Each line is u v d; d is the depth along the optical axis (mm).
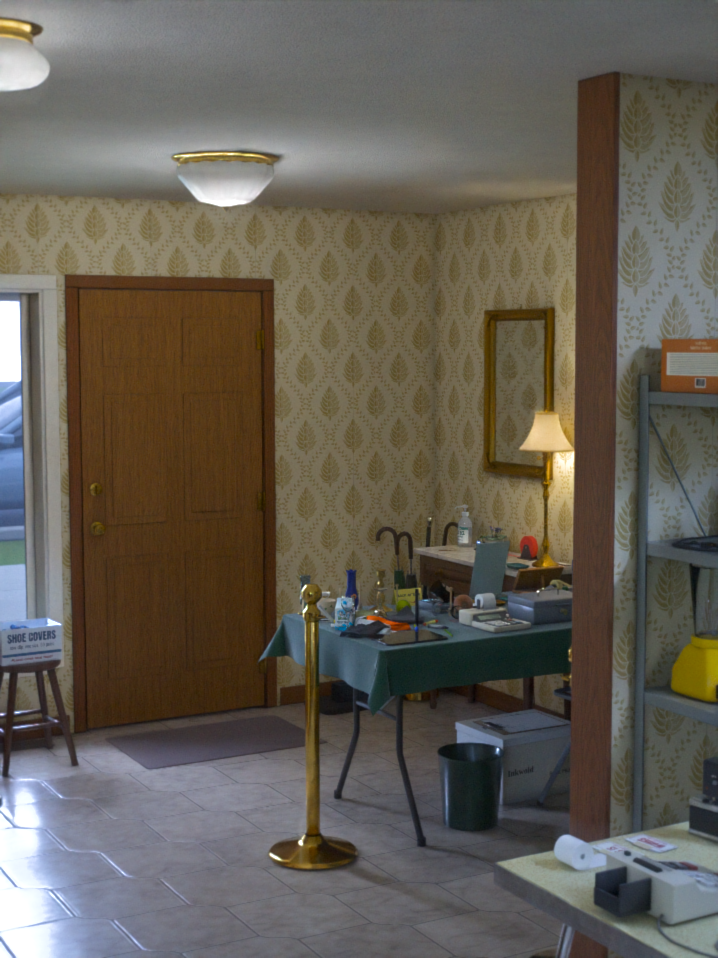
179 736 6619
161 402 6780
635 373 3653
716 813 3025
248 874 4908
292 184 6055
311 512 7215
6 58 2937
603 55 3346
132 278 6653
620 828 3746
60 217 6481
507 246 6888
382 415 7370
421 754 6343
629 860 2705
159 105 4037
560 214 6520
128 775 6039
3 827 5387
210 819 5478
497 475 7050
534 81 3680
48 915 4553
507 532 6998
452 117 4266
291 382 7105
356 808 5606
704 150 3707
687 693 3630
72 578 6624
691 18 2963
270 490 7079
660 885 2608
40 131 4520
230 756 6303
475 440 7203
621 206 3591
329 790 5833
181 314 6798
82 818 5490
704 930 2573
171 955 4254
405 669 5010
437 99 3951
